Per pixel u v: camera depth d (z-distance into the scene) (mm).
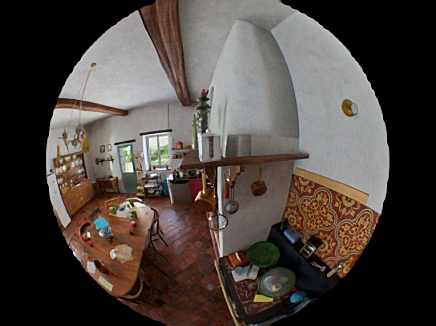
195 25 413
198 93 2722
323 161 450
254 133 564
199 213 2732
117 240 710
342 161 304
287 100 572
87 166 2315
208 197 523
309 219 507
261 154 596
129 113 2980
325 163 435
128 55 523
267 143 592
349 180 246
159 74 1353
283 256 556
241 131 547
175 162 3820
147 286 371
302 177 632
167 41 524
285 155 570
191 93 2666
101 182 2638
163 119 3374
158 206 2914
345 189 261
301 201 618
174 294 517
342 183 293
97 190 2596
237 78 484
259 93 525
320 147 467
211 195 540
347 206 223
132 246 742
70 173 1076
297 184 676
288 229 636
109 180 2713
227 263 678
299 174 650
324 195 419
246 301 238
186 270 1050
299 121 614
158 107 3237
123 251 593
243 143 561
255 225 762
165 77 1523
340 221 242
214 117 1002
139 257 628
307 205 553
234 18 310
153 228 1485
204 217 2570
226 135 559
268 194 718
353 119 179
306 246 385
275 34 384
